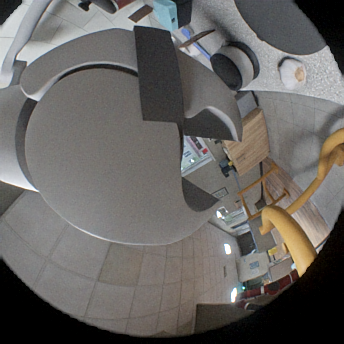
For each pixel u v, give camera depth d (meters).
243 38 0.104
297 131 0.464
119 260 0.696
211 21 0.128
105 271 0.468
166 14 0.136
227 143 1.302
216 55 0.171
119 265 0.635
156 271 0.814
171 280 0.745
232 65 0.151
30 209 0.353
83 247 0.557
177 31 0.288
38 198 0.501
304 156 0.403
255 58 0.119
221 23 0.112
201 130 0.072
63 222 0.592
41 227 0.348
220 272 1.373
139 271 0.692
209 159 2.008
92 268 0.416
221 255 2.219
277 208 0.185
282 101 0.547
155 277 0.707
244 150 1.307
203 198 0.055
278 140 0.903
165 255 1.165
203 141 1.739
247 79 0.156
